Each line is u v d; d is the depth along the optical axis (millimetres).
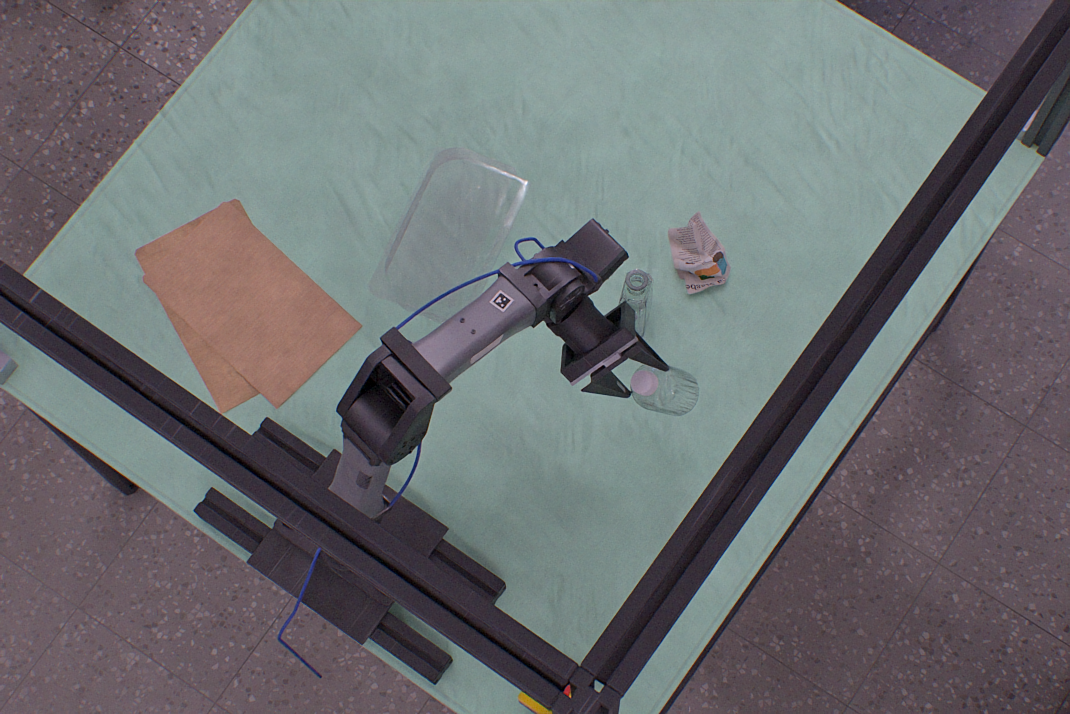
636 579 2512
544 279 2176
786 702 3292
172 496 2555
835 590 3345
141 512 3408
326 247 2650
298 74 2724
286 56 2733
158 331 2620
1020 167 2664
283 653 3332
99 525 3402
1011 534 3367
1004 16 3647
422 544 2483
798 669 3308
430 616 1510
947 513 3380
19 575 3380
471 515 2540
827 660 3311
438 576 1519
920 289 2617
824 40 2724
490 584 2473
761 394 2579
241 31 2745
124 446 2575
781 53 2719
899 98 2697
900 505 3385
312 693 3312
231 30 2746
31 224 3566
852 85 2703
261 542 2488
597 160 2679
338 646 3334
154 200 2674
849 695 3294
